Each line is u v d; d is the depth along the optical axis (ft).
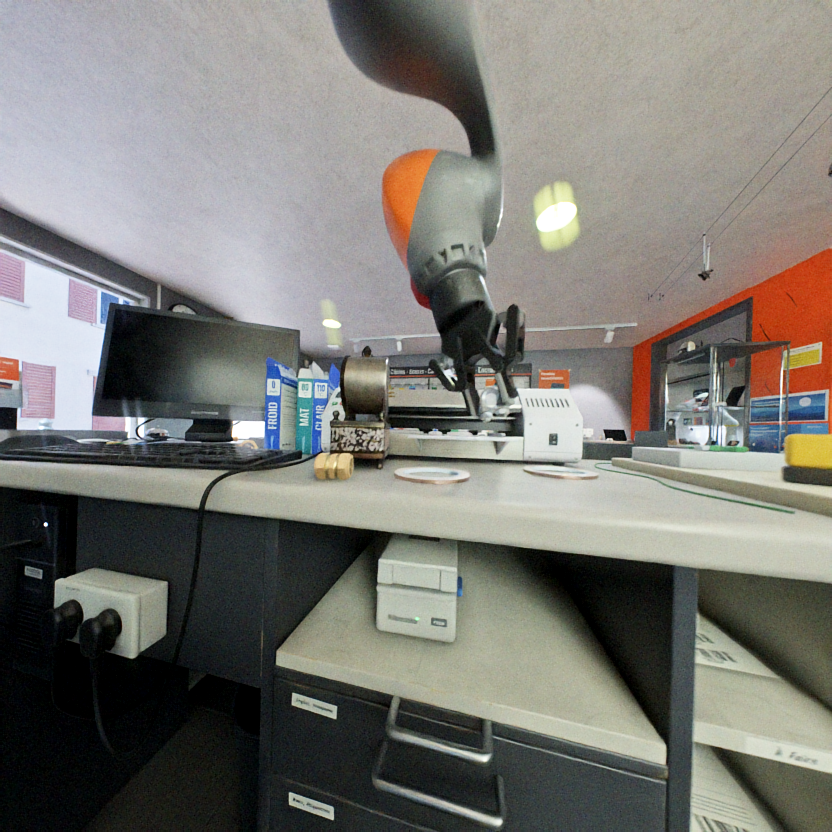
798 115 3.040
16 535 1.579
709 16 2.345
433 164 0.971
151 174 3.985
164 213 4.718
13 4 2.389
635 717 0.832
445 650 1.066
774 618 0.946
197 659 1.125
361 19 0.718
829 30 2.406
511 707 0.852
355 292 7.266
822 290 5.139
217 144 3.532
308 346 12.229
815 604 0.837
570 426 1.617
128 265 6.312
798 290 5.515
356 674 0.966
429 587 1.107
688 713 0.749
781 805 0.910
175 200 4.437
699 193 4.042
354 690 0.964
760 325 6.215
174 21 2.462
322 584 1.394
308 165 3.780
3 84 2.962
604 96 2.918
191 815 1.981
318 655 1.026
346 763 0.972
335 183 4.047
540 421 1.643
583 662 1.028
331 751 0.986
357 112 3.130
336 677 0.984
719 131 3.220
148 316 2.464
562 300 7.382
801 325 5.449
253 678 1.063
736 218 4.480
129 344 2.386
